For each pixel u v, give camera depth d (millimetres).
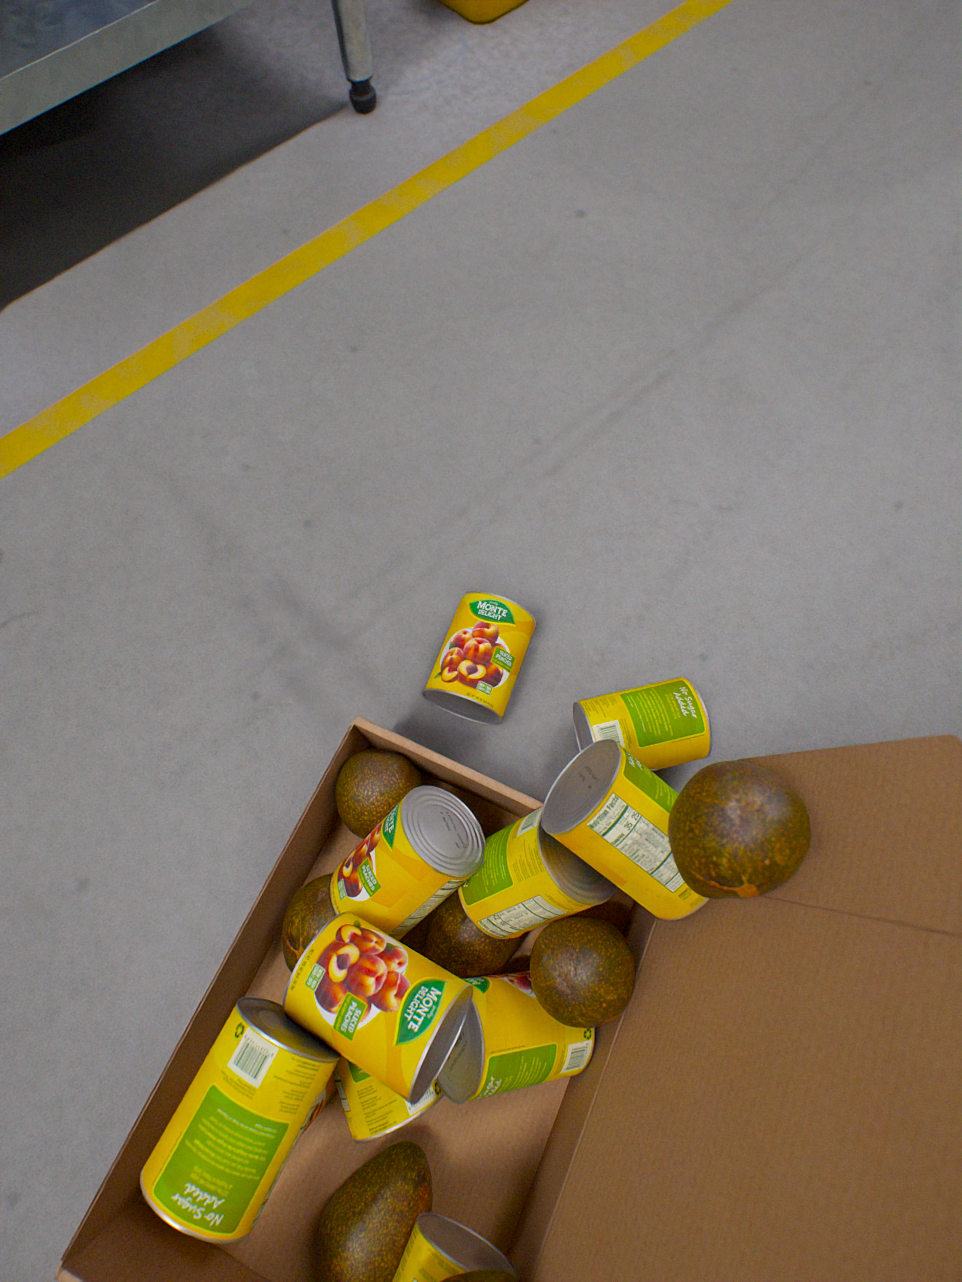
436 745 641
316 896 522
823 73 979
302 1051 409
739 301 830
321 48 1009
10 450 762
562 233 872
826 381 786
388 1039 408
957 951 271
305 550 715
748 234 869
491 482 742
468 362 800
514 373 794
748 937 390
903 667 664
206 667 670
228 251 867
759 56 994
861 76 976
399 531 722
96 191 907
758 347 804
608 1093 440
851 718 646
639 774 430
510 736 643
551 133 939
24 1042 558
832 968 324
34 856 609
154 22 699
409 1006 415
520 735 644
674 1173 353
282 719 651
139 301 838
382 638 679
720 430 763
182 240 874
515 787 627
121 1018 563
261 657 673
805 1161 288
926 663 665
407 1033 406
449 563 708
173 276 852
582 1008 433
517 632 610
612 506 730
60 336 820
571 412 774
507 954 522
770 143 928
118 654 676
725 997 383
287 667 669
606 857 424
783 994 345
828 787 380
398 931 503
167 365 802
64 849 611
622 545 714
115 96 975
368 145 934
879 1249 244
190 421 774
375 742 590
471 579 701
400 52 1004
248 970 548
